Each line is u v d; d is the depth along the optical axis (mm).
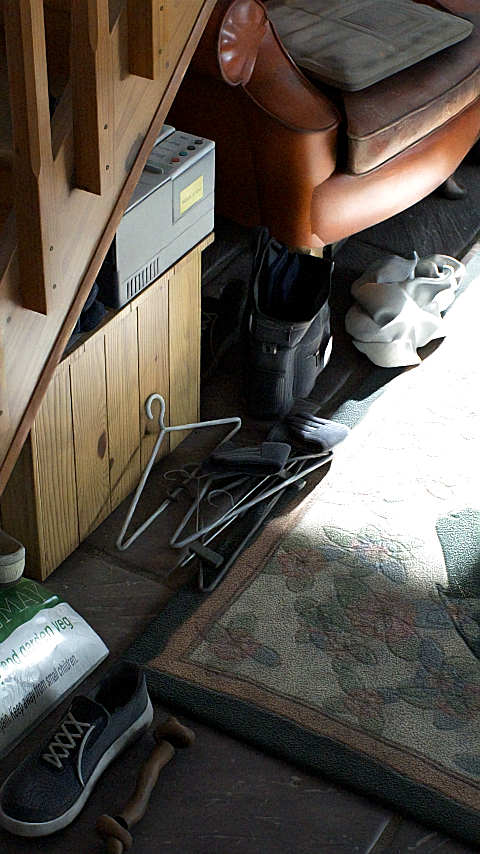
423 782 2193
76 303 2182
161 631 2417
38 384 2167
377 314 3051
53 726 2276
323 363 2911
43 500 2422
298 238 2982
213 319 2978
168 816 2152
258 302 2834
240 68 2856
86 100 1995
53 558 2516
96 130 2014
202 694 2315
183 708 2296
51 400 2342
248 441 2823
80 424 2448
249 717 2281
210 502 2631
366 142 2832
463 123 3154
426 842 2127
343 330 3115
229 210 3062
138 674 2237
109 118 2027
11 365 2092
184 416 2784
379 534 2610
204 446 2807
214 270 3291
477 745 2249
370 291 3079
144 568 2550
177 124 3054
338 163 2930
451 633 2428
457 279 3232
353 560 2557
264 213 3003
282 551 2570
